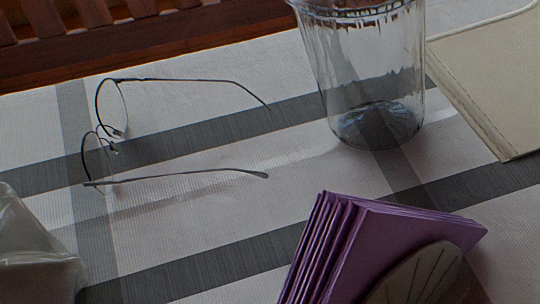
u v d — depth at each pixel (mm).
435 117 647
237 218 571
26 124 652
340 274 392
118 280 533
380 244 416
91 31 1173
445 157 612
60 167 615
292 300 404
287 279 406
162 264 542
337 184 594
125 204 585
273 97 672
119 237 561
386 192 586
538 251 540
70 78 2037
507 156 609
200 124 649
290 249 548
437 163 607
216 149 626
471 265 533
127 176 606
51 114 660
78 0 1148
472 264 534
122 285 530
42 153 627
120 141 635
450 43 716
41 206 585
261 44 726
